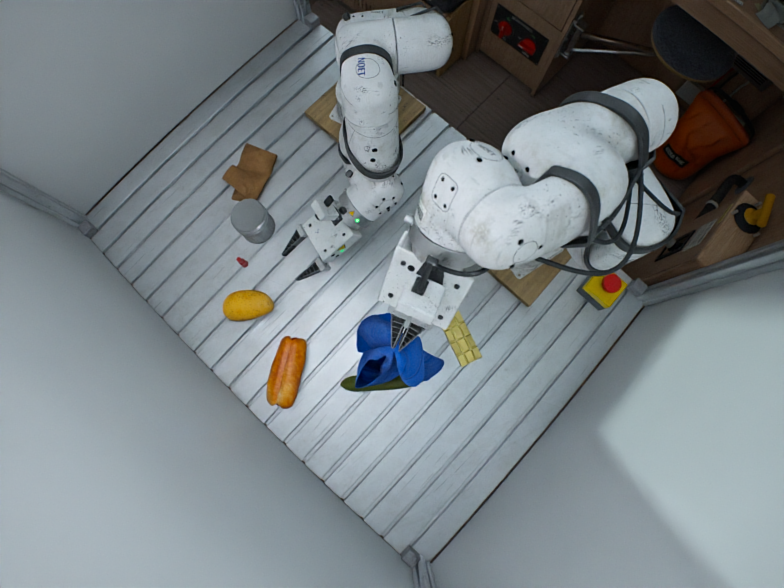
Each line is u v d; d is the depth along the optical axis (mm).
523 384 937
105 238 990
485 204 353
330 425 921
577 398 910
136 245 988
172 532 404
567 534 576
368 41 580
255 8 964
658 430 582
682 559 385
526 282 958
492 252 356
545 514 665
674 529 423
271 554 511
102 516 346
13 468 307
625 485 552
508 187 357
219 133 1037
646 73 1896
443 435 918
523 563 608
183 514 443
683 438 522
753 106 1625
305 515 689
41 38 639
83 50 716
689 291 805
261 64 1071
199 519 458
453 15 1566
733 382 515
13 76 644
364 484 900
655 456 544
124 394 552
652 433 589
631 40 1821
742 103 1653
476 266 466
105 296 780
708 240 1002
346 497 901
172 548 384
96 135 872
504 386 936
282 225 999
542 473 783
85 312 653
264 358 944
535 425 922
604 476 610
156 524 395
